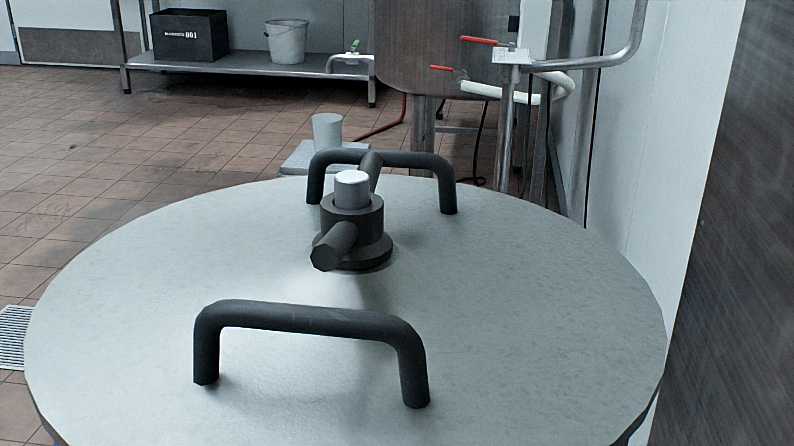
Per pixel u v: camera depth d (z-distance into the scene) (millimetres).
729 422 899
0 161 3373
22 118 4001
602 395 358
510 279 457
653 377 374
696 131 1143
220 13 4529
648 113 1494
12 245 2589
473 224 534
